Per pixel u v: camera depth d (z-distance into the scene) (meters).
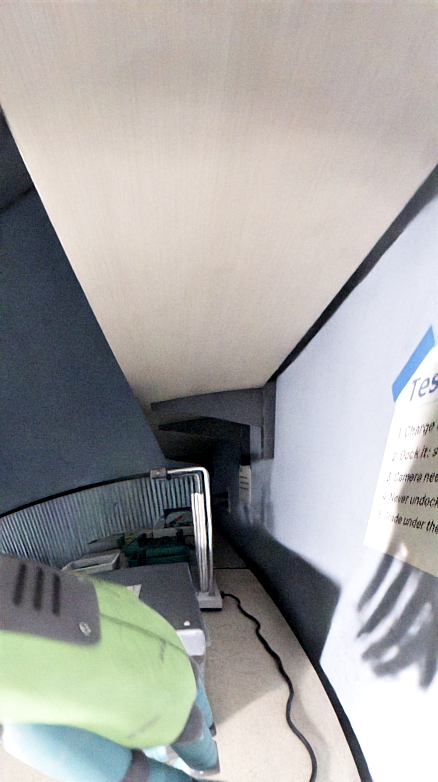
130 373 0.195
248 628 0.432
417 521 0.111
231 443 0.580
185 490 1.268
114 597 0.078
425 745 0.148
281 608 0.494
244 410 0.277
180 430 0.445
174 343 0.140
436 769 0.136
